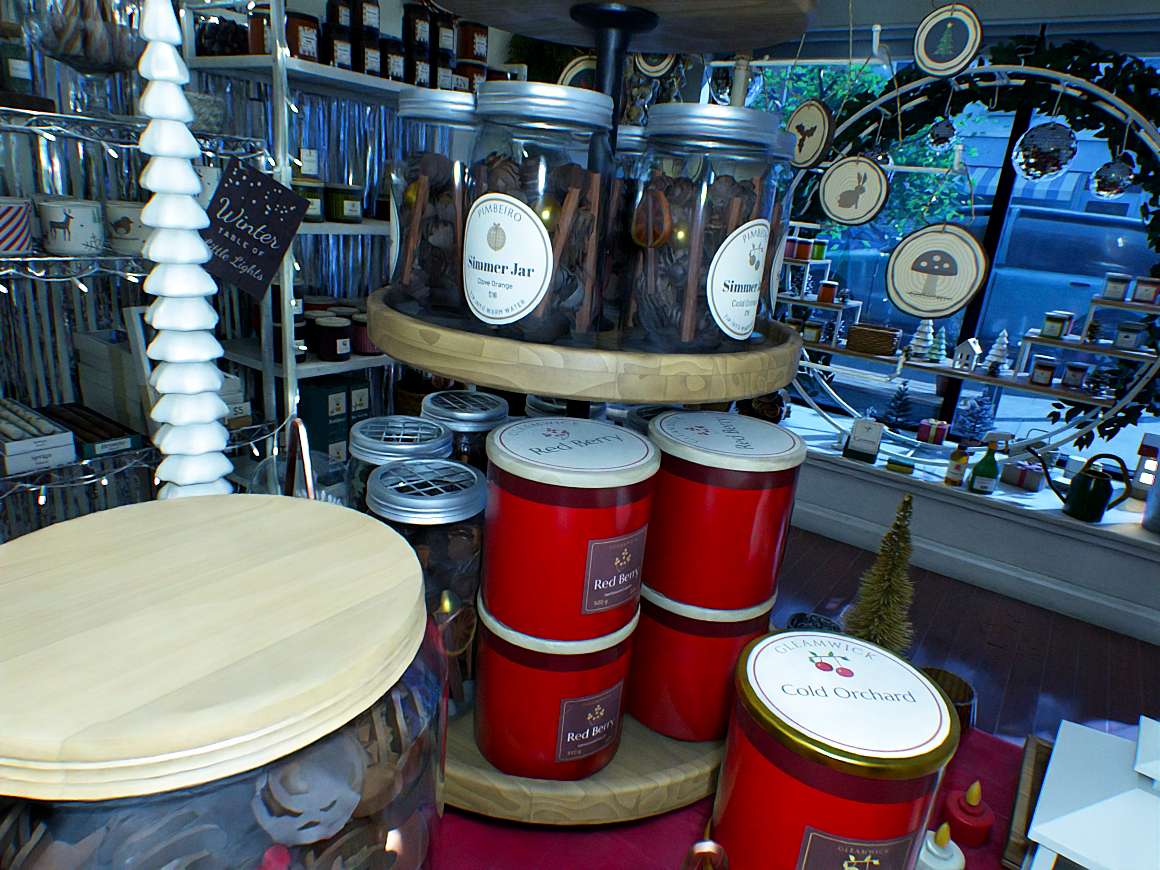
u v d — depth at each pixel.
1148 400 2.556
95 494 1.779
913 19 2.869
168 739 0.172
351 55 1.635
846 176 0.638
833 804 0.298
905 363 2.750
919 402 3.468
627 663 0.476
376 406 2.450
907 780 0.294
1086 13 2.569
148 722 0.174
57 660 0.193
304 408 1.957
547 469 0.402
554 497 0.406
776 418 3.097
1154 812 0.383
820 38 3.122
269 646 0.207
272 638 0.210
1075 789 0.411
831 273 7.487
